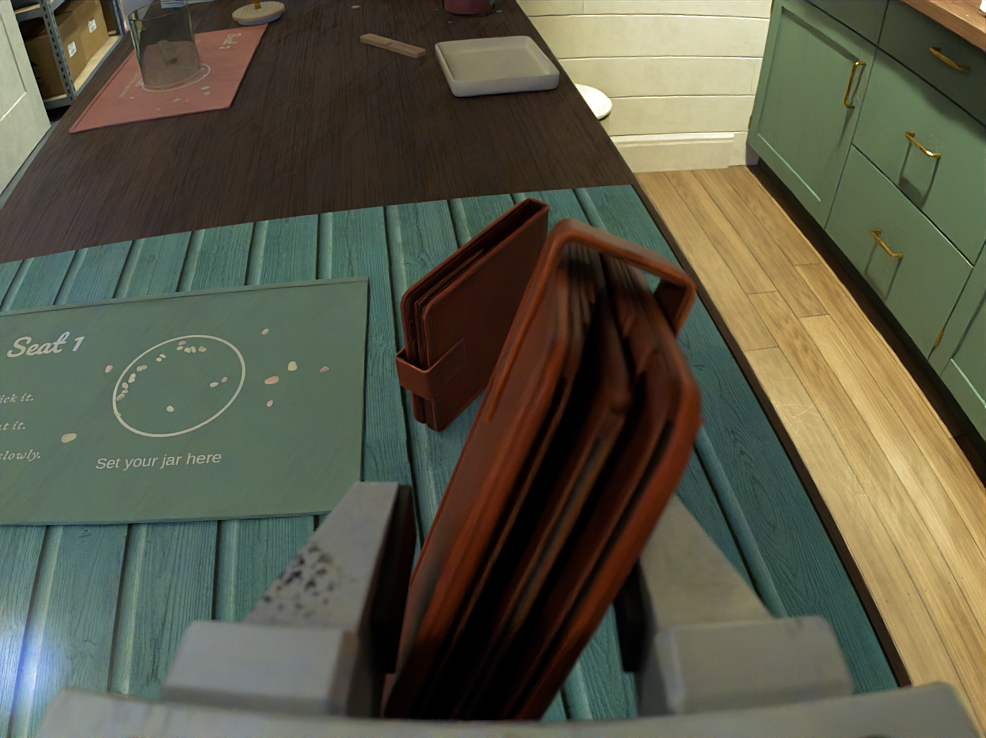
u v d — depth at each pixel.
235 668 0.066
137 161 0.659
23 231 0.577
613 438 0.073
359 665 0.072
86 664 0.302
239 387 0.431
